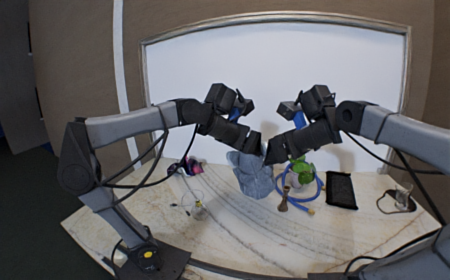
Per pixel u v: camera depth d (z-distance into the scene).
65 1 1.167
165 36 0.807
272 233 0.480
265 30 0.690
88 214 0.512
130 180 0.825
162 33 0.802
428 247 0.080
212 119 0.362
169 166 0.950
